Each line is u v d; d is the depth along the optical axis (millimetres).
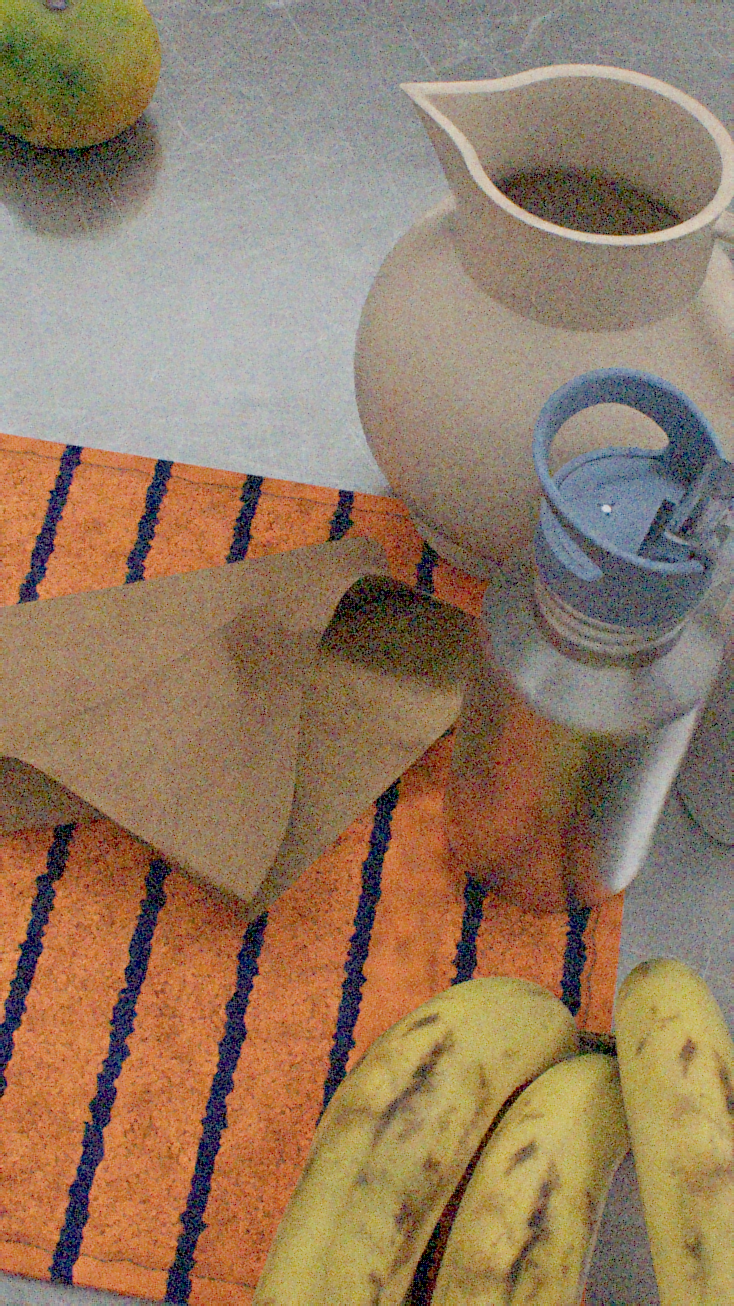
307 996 672
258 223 867
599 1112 586
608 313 657
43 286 841
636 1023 584
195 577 756
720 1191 546
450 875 699
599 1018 674
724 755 679
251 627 711
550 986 679
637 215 751
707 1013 584
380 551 768
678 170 694
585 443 673
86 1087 651
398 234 869
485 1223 564
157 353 825
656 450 579
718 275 693
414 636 736
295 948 681
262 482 787
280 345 831
